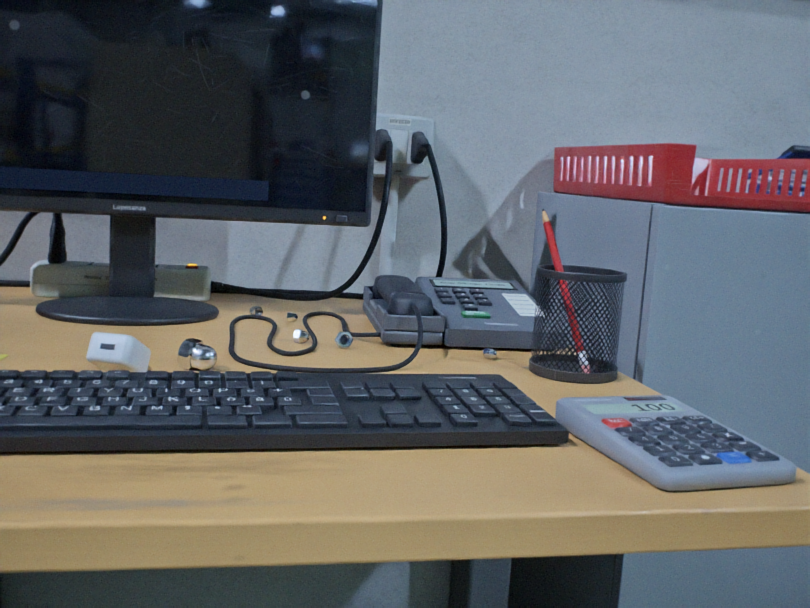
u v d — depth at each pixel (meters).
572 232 1.137
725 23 1.290
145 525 0.424
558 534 0.469
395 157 1.172
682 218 0.919
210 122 0.952
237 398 0.586
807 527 0.502
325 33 0.962
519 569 1.295
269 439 0.535
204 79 0.944
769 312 0.958
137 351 0.676
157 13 0.924
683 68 1.288
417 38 1.203
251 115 0.960
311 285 1.228
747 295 0.949
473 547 0.461
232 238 1.196
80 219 1.152
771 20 1.304
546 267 0.822
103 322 0.900
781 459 0.543
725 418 0.968
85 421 0.521
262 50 0.951
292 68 0.961
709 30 1.287
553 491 0.500
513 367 0.822
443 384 0.656
